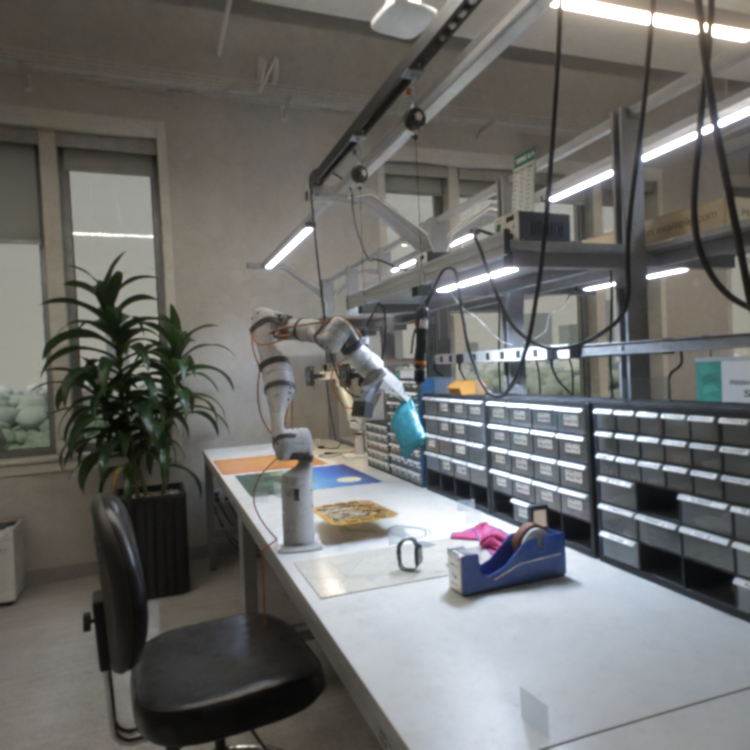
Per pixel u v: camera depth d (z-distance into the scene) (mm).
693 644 1082
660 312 5955
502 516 1954
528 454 1798
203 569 4185
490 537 1660
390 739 905
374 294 2315
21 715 2490
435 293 2069
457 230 2743
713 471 1213
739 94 1758
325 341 1696
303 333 1782
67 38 4134
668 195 5996
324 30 4764
